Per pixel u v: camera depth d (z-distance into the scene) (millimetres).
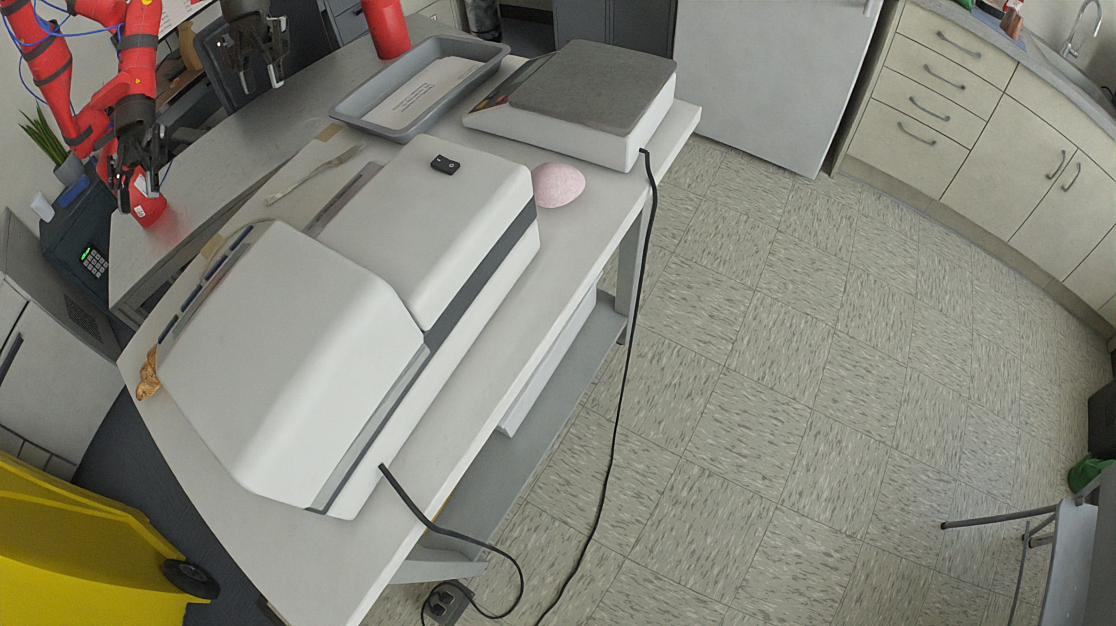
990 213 1269
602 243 563
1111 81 736
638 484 1124
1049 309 1261
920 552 905
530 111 608
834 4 1063
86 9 325
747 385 1249
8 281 680
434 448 436
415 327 375
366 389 341
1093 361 1083
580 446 1190
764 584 945
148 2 399
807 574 941
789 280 1433
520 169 443
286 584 353
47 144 959
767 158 1683
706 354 1312
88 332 1126
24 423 777
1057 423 996
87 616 434
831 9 1082
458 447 436
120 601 543
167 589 723
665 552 1021
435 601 932
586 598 971
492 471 992
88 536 630
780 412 1196
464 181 437
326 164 680
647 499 1101
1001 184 1158
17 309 733
